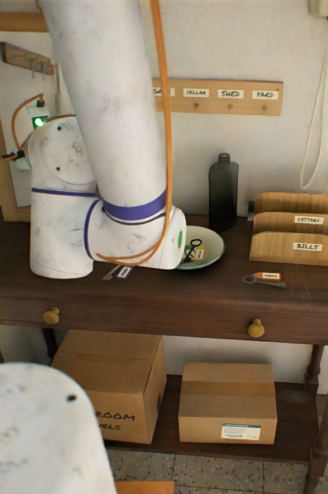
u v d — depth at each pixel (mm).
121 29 444
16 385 353
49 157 640
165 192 636
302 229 1001
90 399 1228
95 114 503
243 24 913
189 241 1053
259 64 956
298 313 930
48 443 314
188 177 1131
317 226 992
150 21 923
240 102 991
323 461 1267
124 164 556
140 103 511
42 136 648
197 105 1001
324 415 1159
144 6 907
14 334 1448
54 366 1263
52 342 1460
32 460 305
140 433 1304
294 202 1012
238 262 1004
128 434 1315
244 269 984
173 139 1073
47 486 291
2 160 786
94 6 417
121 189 587
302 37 919
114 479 1462
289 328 958
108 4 421
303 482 1459
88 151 563
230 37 929
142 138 542
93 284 939
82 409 338
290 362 1523
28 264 992
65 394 347
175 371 1600
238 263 1001
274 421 1266
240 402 1302
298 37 919
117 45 451
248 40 930
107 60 457
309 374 1449
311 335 966
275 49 936
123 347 1322
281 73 964
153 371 1288
